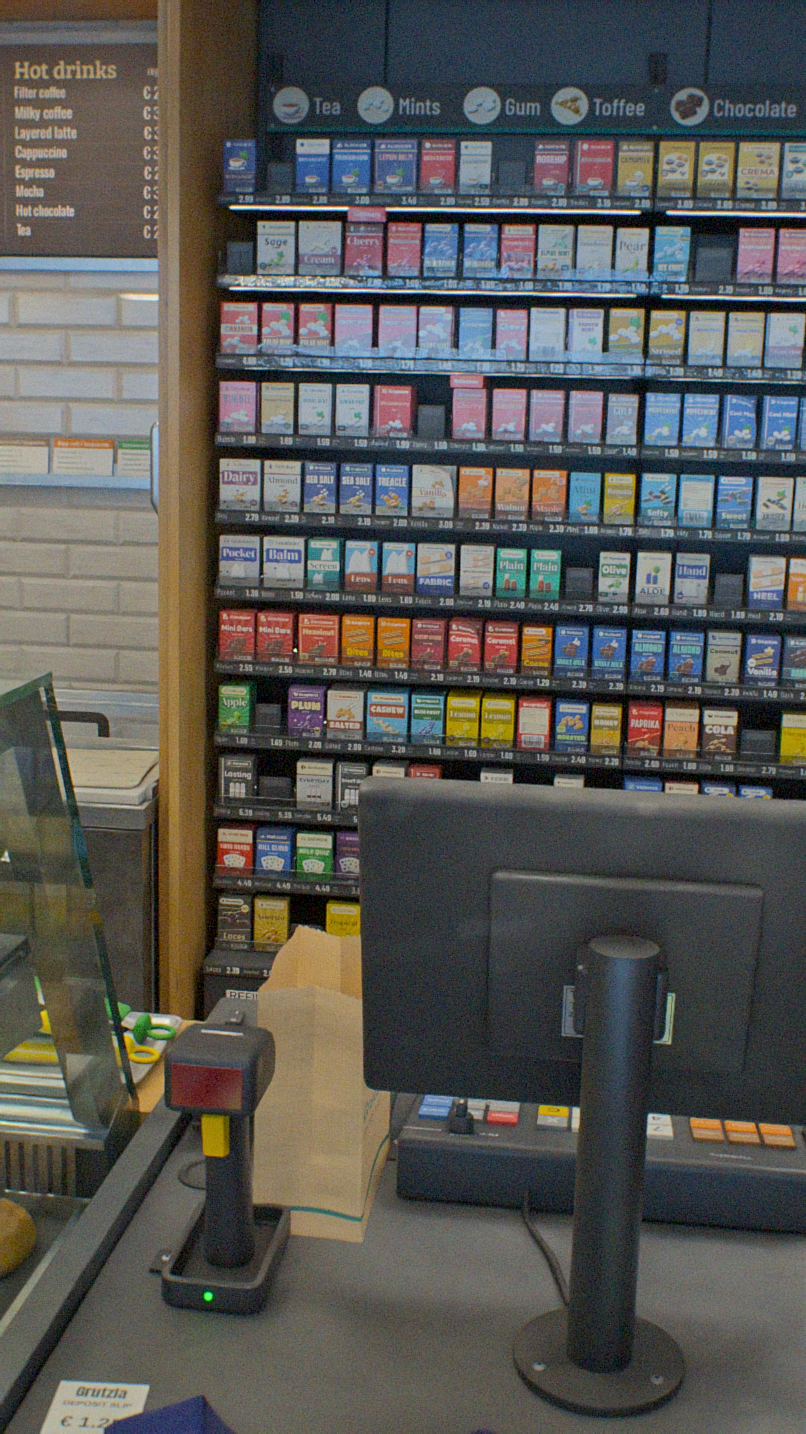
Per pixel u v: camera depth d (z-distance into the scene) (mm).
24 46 3120
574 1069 1104
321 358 2673
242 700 2819
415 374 3034
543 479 2669
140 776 2763
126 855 2679
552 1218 1240
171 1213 1231
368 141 2599
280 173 2672
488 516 2694
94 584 3342
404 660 2764
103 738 2984
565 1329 1076
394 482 2705
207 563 2805
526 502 2681
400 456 3069
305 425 2707
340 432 2701
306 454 3094
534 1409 1000
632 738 2735
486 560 2709
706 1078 1091
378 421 2688
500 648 2736
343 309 2659
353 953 1299
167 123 2490
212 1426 968
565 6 2865
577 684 2722
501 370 2636
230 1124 1102
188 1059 1057
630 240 2573
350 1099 1178
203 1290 1093
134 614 3345
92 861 2690
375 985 1097
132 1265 1155
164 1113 1369
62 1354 1044
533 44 2886
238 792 2855
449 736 2780
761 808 1003
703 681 2725
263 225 2650
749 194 2534
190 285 2593
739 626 3043
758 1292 1142
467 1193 1253
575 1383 1016
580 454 2645
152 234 3159
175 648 2647
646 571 2675
